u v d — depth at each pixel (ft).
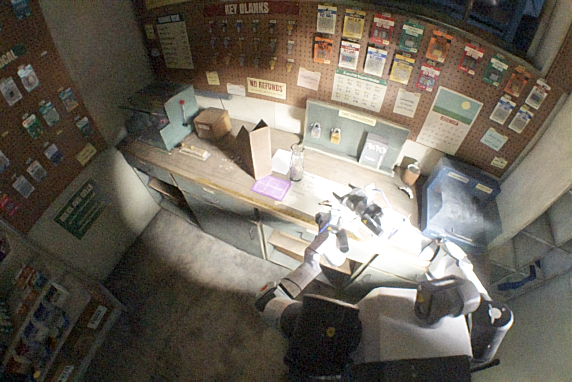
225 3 2.918
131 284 5.331
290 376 3.741
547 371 1.594
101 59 3.378
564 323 1.752
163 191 5.768
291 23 2.876
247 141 3.284
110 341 4.222
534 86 1.702
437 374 0.875
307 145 4.323
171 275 5.613
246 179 3.827
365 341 1.137
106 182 4.707
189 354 4.338
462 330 1.057
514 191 2.636
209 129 4.247
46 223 3.272
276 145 4.407
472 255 2.840
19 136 2.280
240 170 3.965
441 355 0.959
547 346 1.895
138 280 5.430
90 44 2.972
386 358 0.996
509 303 3.515
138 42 4.020
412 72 2.684
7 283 2.307
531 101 1.859
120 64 3.876
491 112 2.412
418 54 2.448
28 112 2.314
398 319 1.177
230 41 3.493
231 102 4.740
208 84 4.497
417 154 3.720
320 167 4.021
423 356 0.975
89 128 3.597
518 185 2.554
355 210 2.684
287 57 3.374
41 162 2.878
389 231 2.397
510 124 2.292
